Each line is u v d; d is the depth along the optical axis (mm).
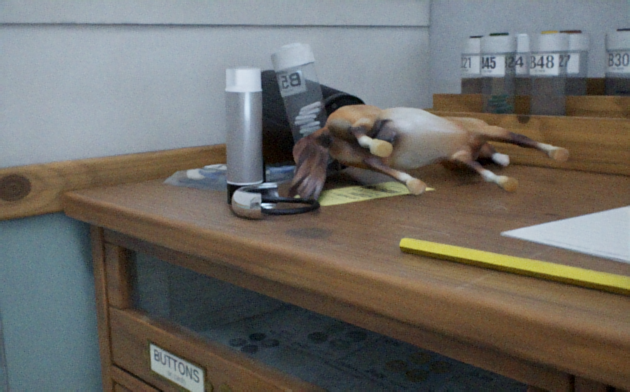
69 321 677
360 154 604
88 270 684
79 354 687
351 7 852
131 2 684
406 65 924
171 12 711
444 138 623
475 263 374
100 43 674
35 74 640
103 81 679
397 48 911
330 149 619
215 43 749
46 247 657
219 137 763
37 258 653
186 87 733
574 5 797
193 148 731
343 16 846
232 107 537
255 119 540
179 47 724
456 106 816
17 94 632
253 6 768
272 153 790
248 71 531
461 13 904
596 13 780
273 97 720
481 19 885
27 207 633
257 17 773
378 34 889
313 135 607
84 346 689
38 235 652
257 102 539
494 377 577
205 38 741
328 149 586
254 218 500
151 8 697
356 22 859
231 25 759
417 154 620
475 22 891
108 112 685
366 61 881
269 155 788
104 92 681
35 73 640
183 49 727
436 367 585
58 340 673
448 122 633
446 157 630
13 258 640
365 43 877
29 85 638
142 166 697
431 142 620
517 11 848
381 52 895
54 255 662
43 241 655
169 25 715
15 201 626
